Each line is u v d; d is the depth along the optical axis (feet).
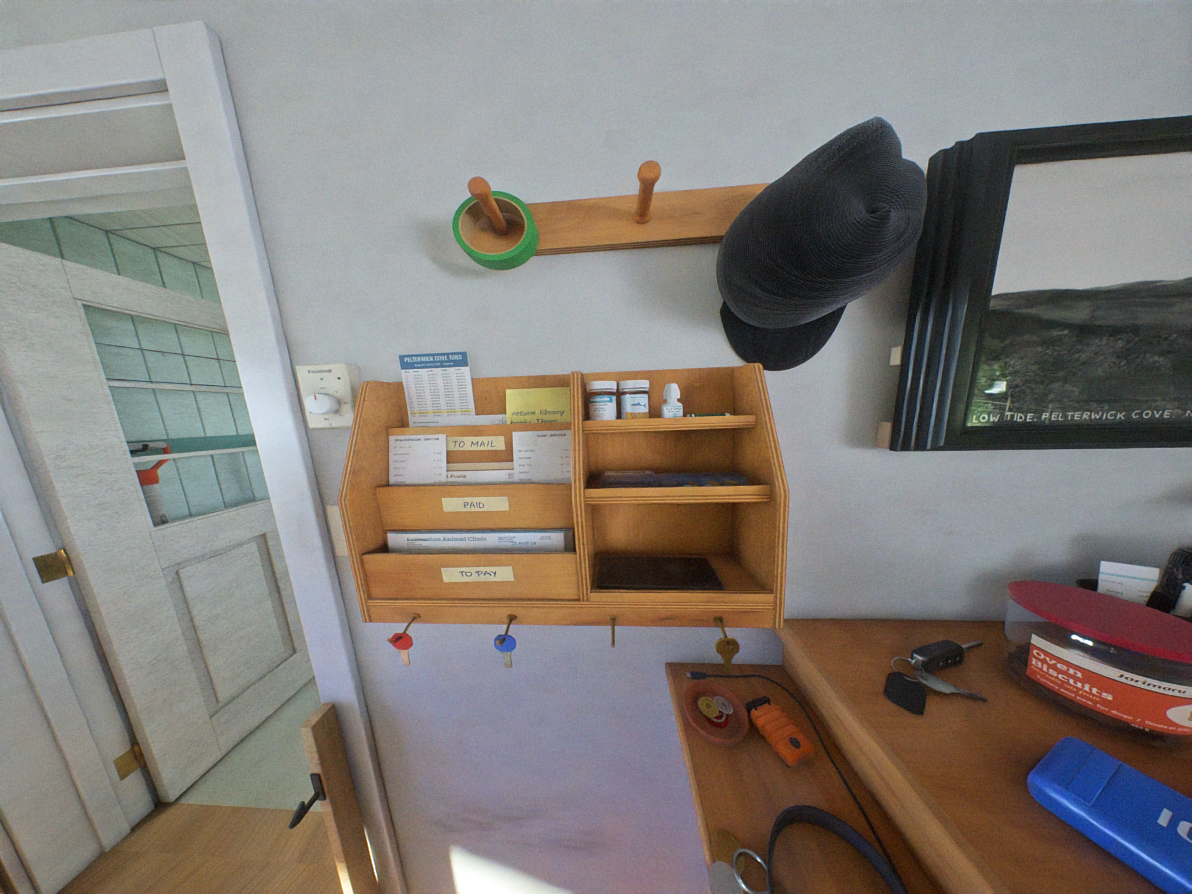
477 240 1.189
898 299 1.182
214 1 1.161
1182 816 0.660
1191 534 1.258
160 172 1.535
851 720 0.973
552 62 1.123
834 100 1.088
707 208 1.120
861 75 1.071
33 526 2.200
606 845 1.748
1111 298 0.999
